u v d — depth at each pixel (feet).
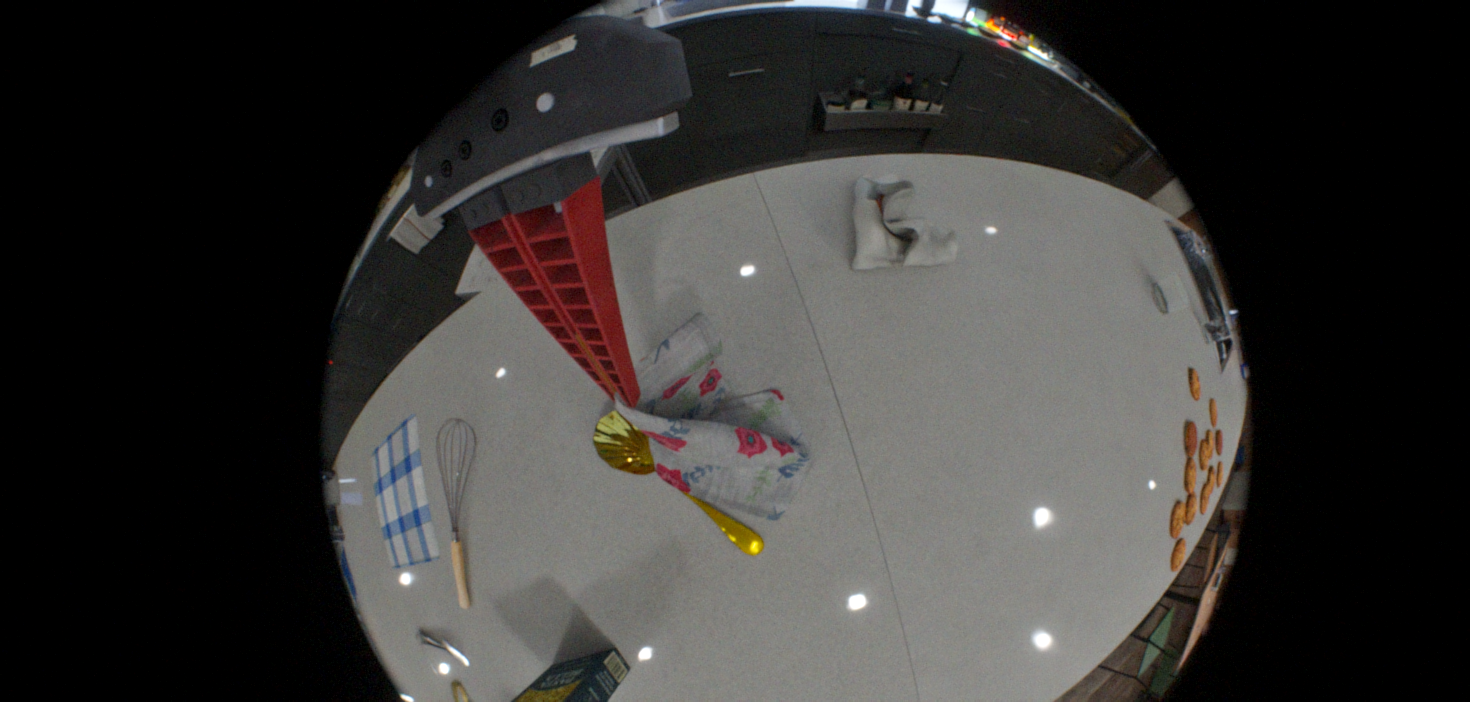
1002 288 1.247
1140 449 1.218
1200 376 1.285
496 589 1.112
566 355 1.190
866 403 1.199
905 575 1.160
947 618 1.150
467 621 1.087
